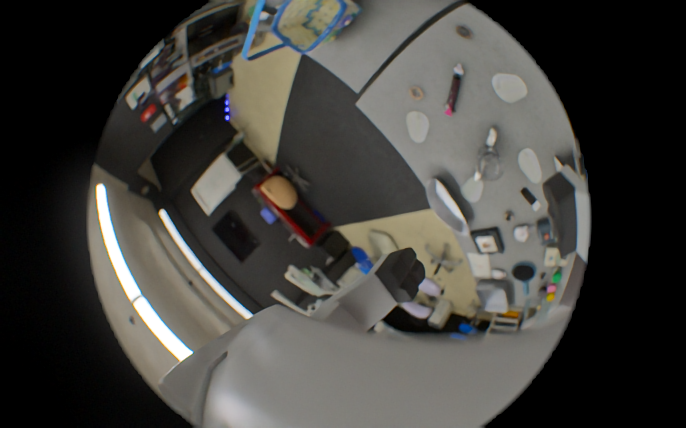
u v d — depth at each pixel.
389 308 0.067
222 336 0.065
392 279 0.063
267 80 1.735
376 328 3.715
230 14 0.508
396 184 1.827
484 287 0.478
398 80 0.281
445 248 1.842
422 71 0.228
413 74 0.247
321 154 2.367
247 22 0.706
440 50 0.161
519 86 0.089
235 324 2.751
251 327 0.068
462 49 0.127
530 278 0.286
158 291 1.315
